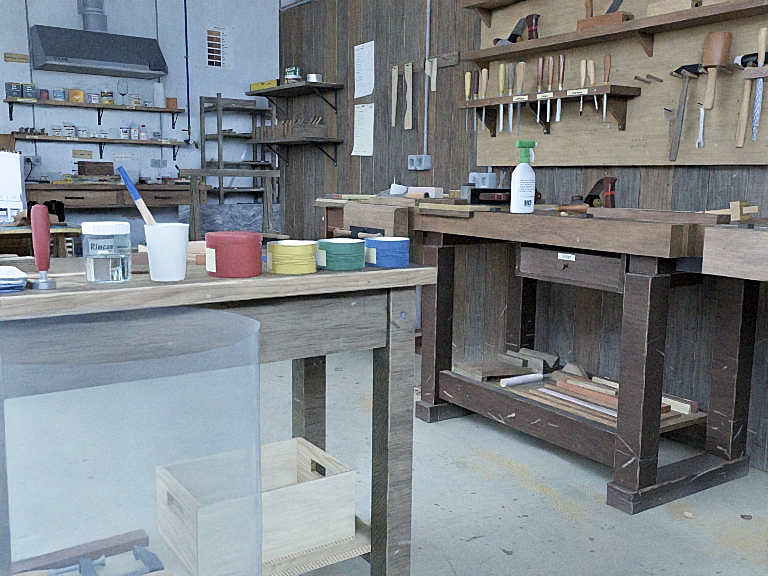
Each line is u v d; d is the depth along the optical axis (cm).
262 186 796.8
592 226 230.5
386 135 435.5
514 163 346.4
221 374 378.3
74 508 227.9
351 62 460.2
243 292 134.2
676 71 271.6
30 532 213.0
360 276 147.4
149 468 258.5
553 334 339.7
